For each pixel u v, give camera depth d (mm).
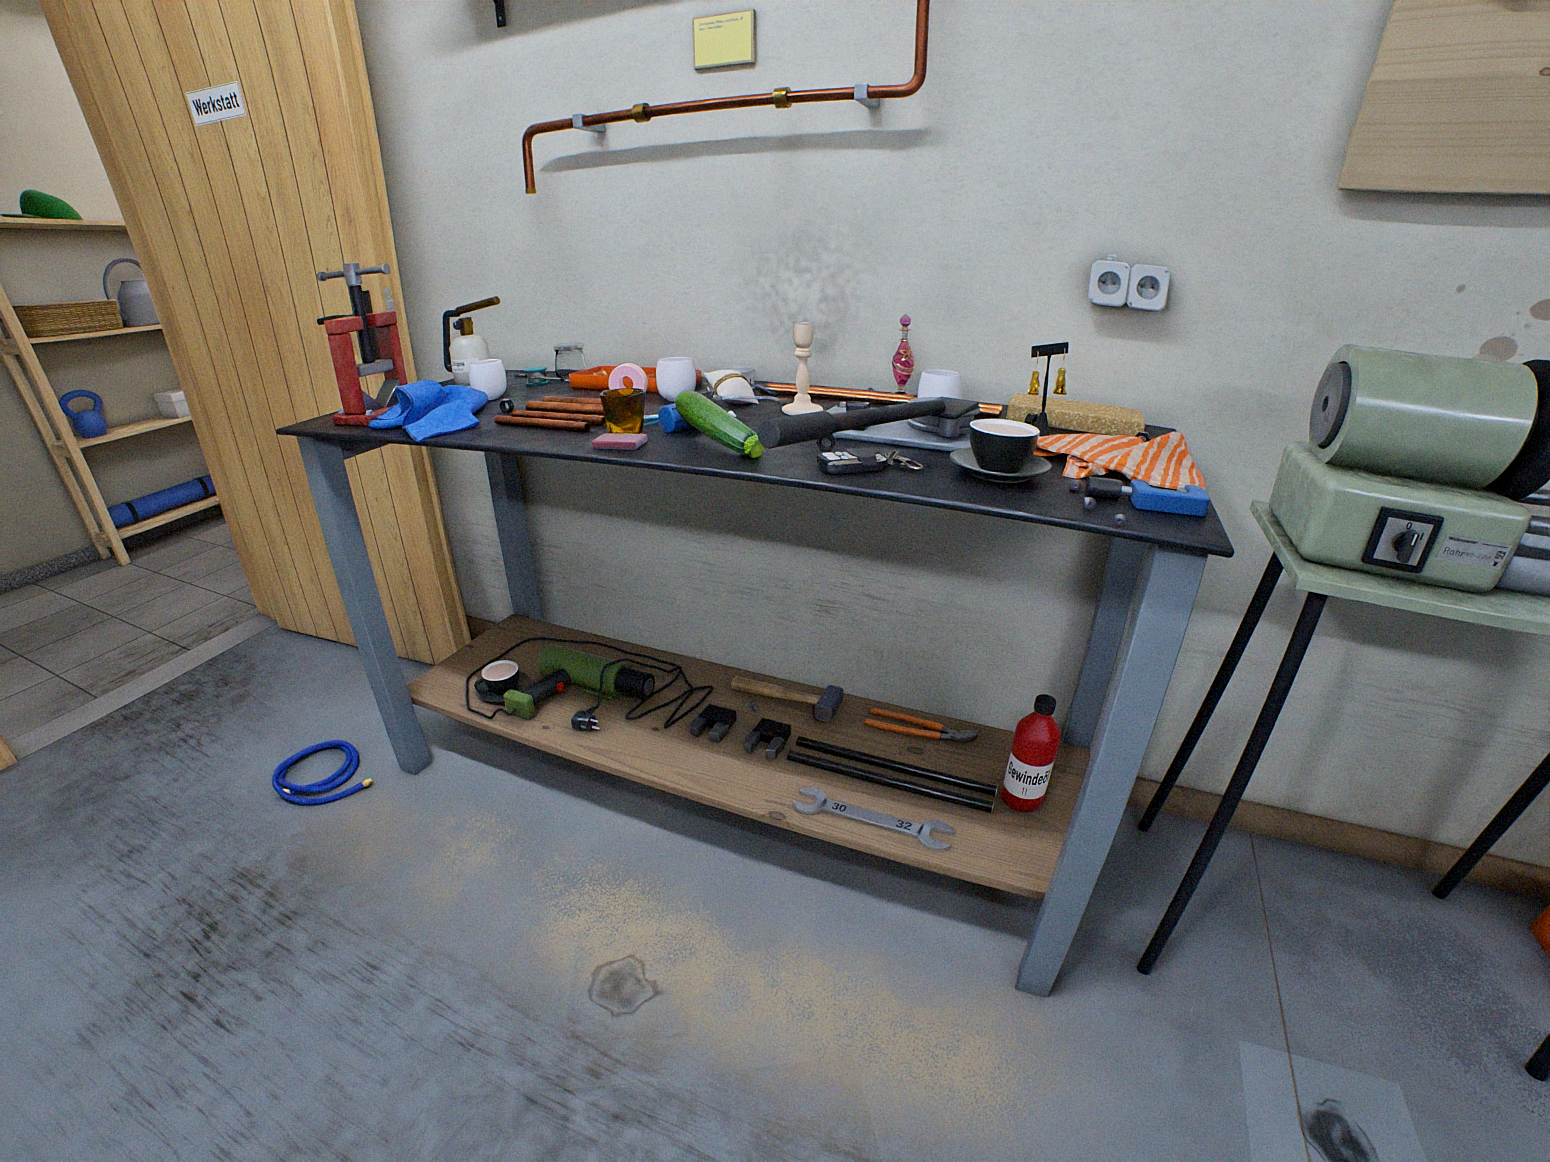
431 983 1167
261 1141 900
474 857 1441
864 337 1343
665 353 1525
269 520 2047
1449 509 747
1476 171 818
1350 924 1232
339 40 1257
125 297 2688
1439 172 834
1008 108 1050
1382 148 848
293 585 2161
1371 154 856
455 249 1602
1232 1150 897
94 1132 894
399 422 1151
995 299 1214
